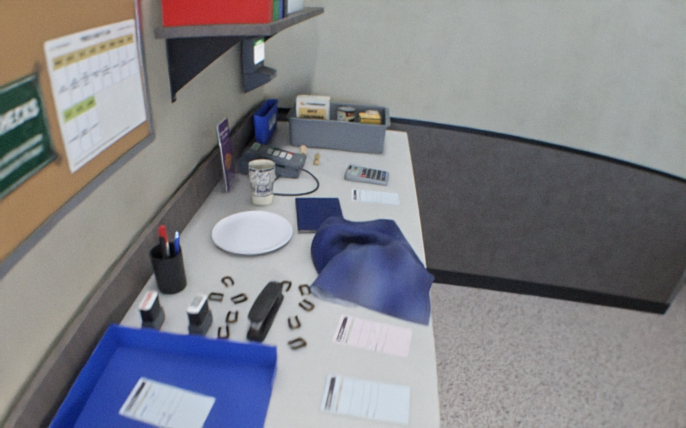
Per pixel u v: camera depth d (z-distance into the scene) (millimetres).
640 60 1464
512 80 1694
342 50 1749
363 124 1514
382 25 1647
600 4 1361
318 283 922
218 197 1286
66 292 721
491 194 2082
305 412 711
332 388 748
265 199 1235
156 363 775
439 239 2311
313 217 1178
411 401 732
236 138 1483
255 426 683
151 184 998
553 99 1704
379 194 1327
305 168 1465
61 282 702
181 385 740
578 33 1477
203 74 1186
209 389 736
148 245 943
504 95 1748
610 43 1461
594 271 2251
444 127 1904
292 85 1890
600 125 1723
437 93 1807
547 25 1493
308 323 875
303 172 1438
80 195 662
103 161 718
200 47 887
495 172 2001
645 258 2119
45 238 642
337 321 882
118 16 649
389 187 1371
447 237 2294
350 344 833
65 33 528
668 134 1644
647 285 2231
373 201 1288
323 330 861
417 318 892
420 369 788
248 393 733
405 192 1348
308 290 947
